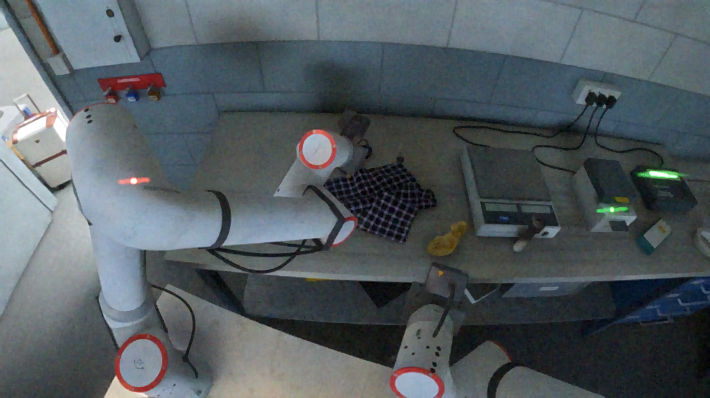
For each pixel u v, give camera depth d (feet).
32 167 6.853
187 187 5.343
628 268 2.658
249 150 3.569
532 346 5.045
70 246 6.195
